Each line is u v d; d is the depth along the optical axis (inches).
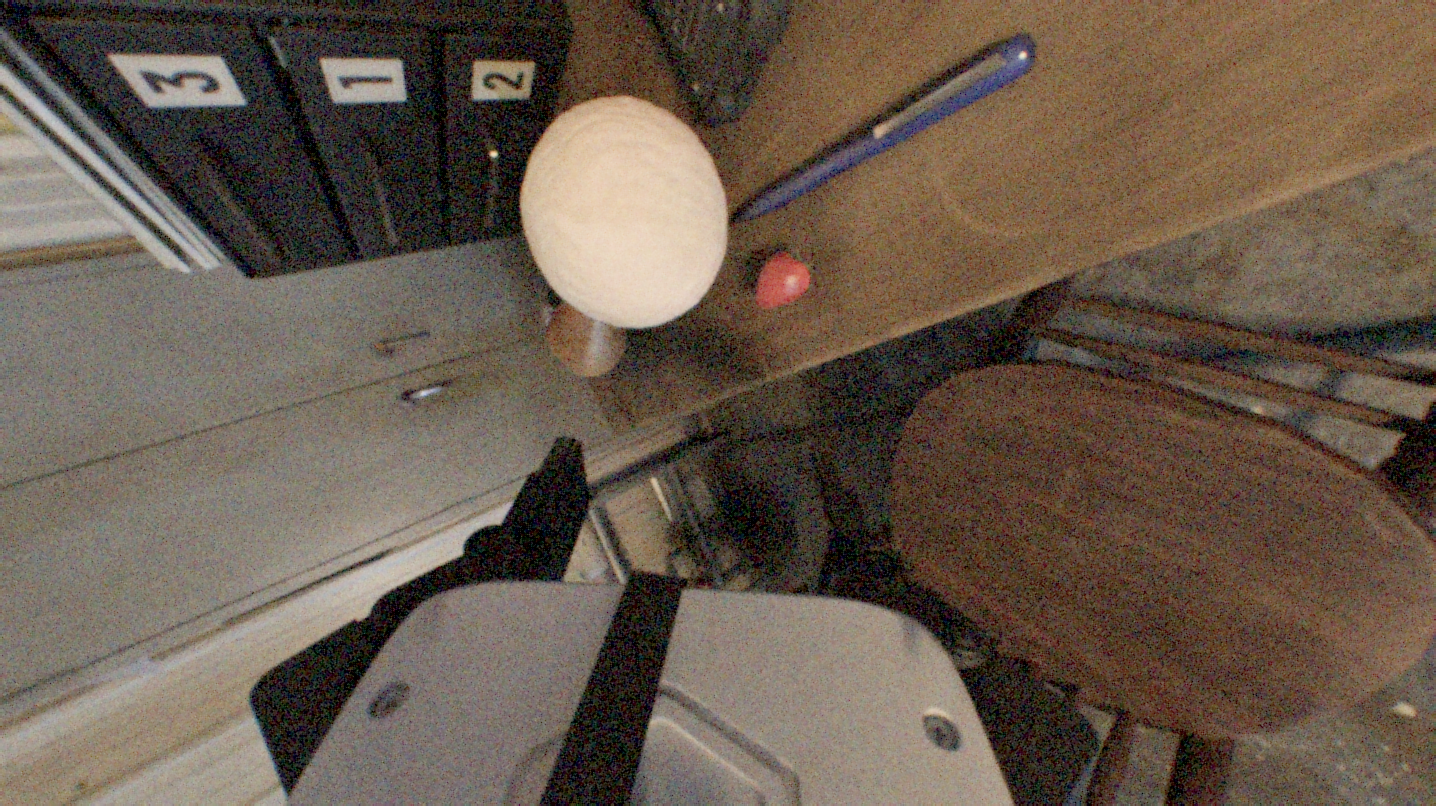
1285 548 13.99
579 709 2.48
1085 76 4.71
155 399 35.63
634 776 2.22
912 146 6.27
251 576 37.16
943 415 21.16
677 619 3.09
